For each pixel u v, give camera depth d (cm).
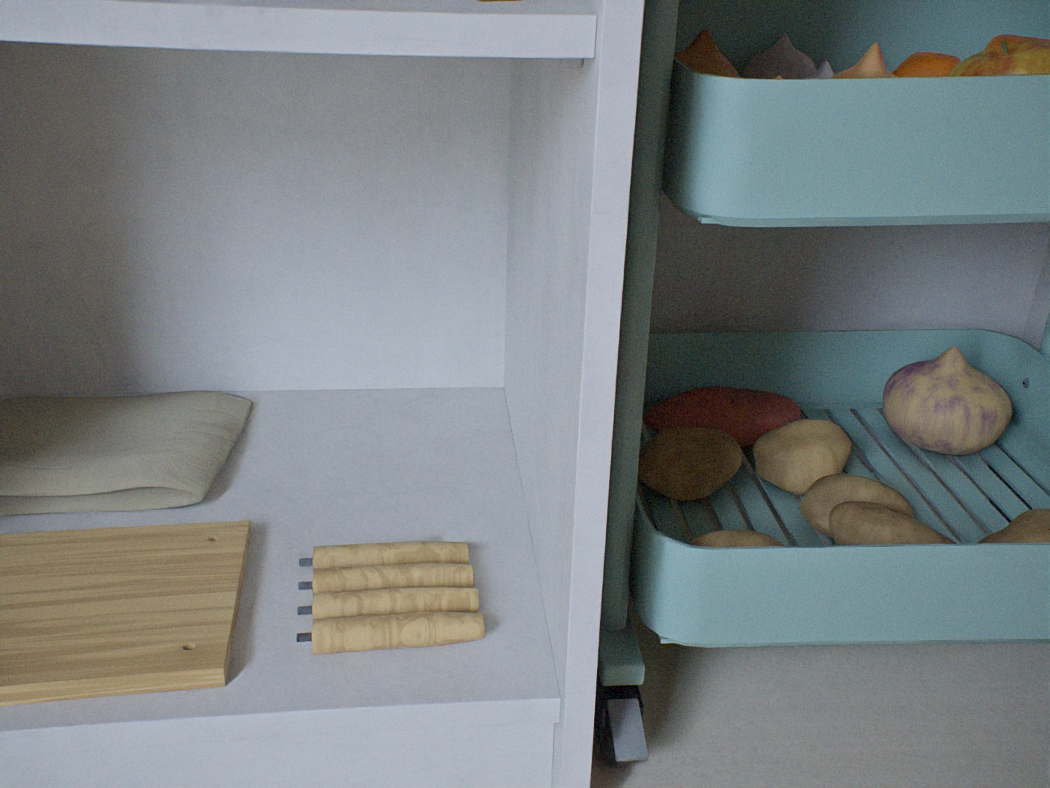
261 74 91.4
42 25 48.7
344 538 81.5
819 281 103.7
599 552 61.3
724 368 101.2
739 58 89.6
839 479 82.9
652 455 86.6
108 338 99.8
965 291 105.5
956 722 81.5
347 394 102.9
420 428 97.2
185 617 70.7
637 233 63.8
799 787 75.2
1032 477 98.6
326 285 99.5
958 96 57.9
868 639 72.5
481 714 66.8
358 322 101.2
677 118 60.9
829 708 82.1
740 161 58.5
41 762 67.6
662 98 60.7
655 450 86.7
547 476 71.8
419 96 93.2
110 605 71.8
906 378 94.6
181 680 66.6
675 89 61.3
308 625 72.5
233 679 67.8
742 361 101.0
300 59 91.2
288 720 65.7
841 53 90.2
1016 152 59.5
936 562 70.4
